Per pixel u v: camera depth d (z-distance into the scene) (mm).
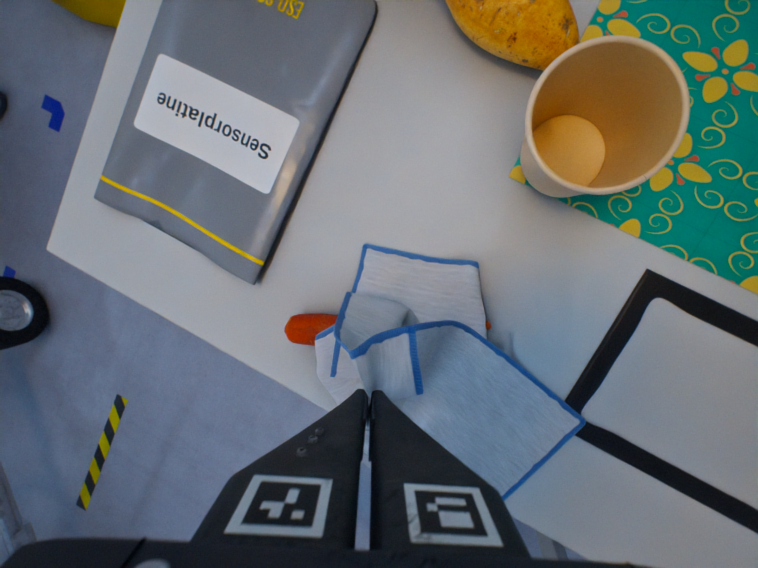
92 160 360
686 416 295
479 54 294
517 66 290
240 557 59
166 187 347
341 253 328
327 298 335
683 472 299
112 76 347
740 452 292
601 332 299
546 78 205
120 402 1465
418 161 310
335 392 332
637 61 206
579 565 63
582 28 280
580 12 279
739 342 284
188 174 340
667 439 299
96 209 364
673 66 194
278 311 344
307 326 311
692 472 299
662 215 283
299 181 320
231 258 332
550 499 320
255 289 345
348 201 323
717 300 284
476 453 323
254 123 317
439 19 296
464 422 316
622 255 291
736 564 300
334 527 76
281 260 338
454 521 80
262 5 308
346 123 316
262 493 83
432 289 310
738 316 282
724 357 287
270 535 72
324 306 336
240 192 326
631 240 289
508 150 297
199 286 354
